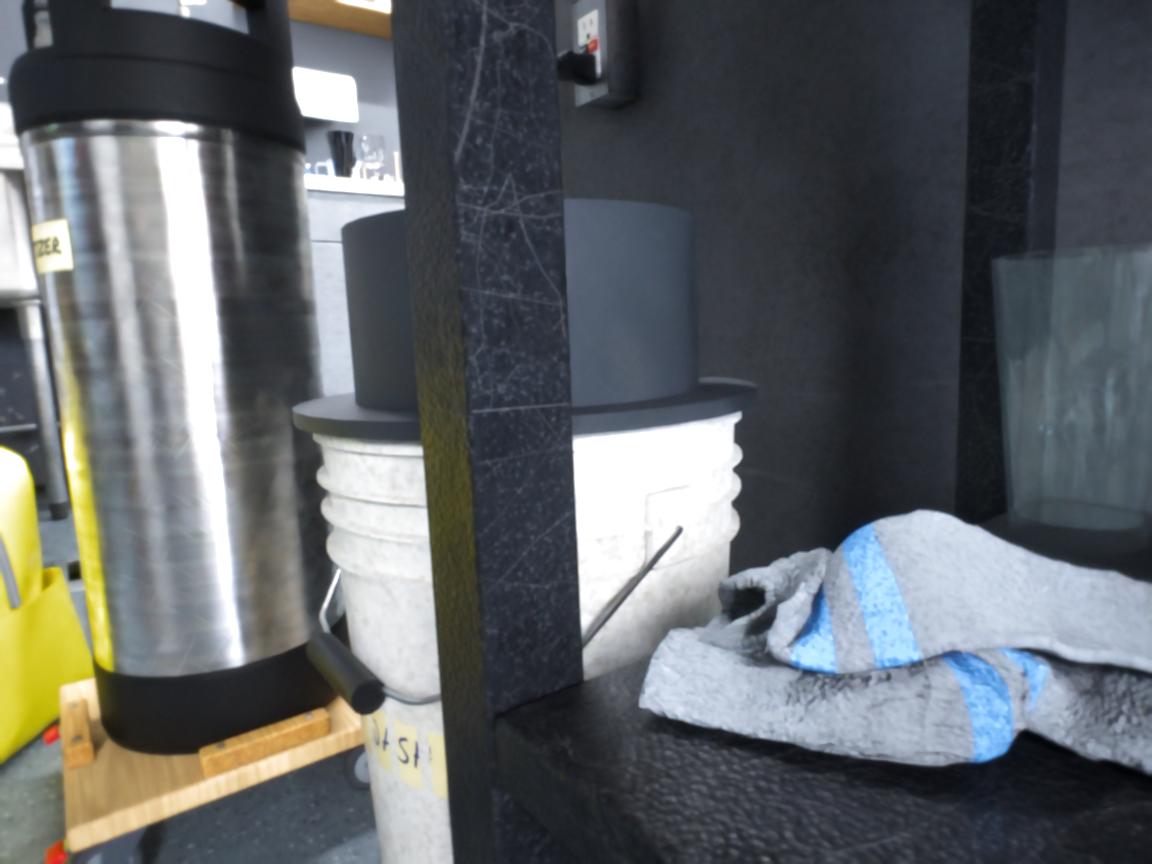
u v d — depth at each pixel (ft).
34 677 2.512
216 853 1.991
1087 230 1.566
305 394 2.109
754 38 2.195
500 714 0.784
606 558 1.340
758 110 2.214
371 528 1.403
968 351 1.542
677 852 0.560
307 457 2.118
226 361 1.900
